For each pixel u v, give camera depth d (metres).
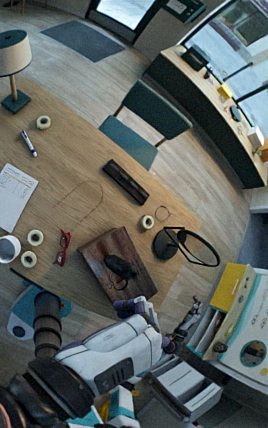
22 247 0.507
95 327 1.305
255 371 0.947
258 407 1.078
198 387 1.106
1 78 0.982
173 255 0.774
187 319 0.575
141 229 0.720
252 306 1.581
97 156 0.650
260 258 2.811
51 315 0.711
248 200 2.592
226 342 1.514
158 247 0.736
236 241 2.323
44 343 0.492
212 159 2.150
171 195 0.804
